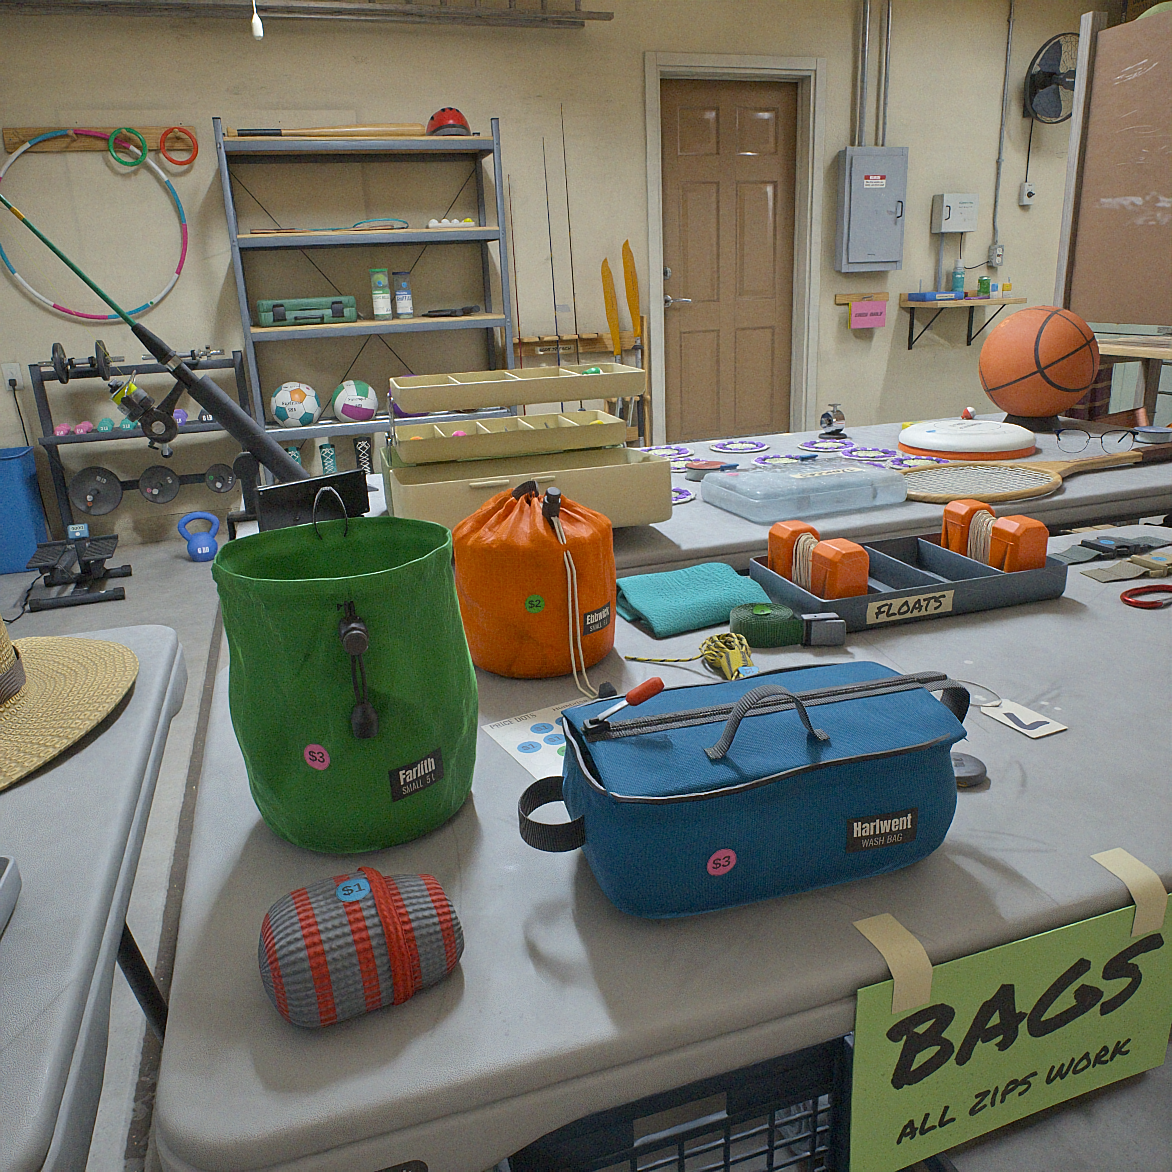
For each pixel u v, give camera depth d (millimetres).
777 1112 1224
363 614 538
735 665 803
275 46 3925
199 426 3890
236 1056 441
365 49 4033
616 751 512
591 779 498
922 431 1789
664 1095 987
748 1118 1039
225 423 1440
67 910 552
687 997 466
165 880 1816
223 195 3648
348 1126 409
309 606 535
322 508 1395
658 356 4845
